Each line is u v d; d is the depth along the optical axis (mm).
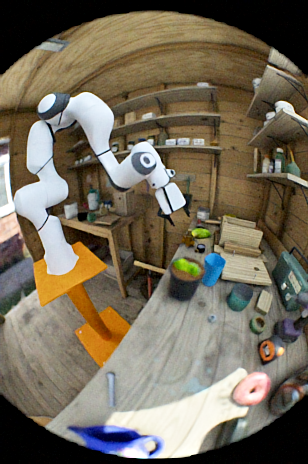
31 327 685
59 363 495
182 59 277
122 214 1183
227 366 151
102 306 1179
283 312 217
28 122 548
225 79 373
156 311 321
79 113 227
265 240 665
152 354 208
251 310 274
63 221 1316
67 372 450
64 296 1208
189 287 305
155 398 108
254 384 70
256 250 484
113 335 886
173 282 327
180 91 536
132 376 156
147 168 361
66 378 392
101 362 629
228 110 596
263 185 747
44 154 268
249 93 393
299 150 244
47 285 375
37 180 1013
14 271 1349
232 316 275
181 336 249
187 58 256
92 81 492
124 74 485
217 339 224
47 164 297
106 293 1354
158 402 98
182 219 1220
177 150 851
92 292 1338
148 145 395
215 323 268
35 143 220
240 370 128
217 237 632
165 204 497
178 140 750
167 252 1458
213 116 544
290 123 151
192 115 593
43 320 831
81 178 1605
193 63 299
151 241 1495
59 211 1435
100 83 558
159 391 124
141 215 1271
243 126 612
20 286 1120
